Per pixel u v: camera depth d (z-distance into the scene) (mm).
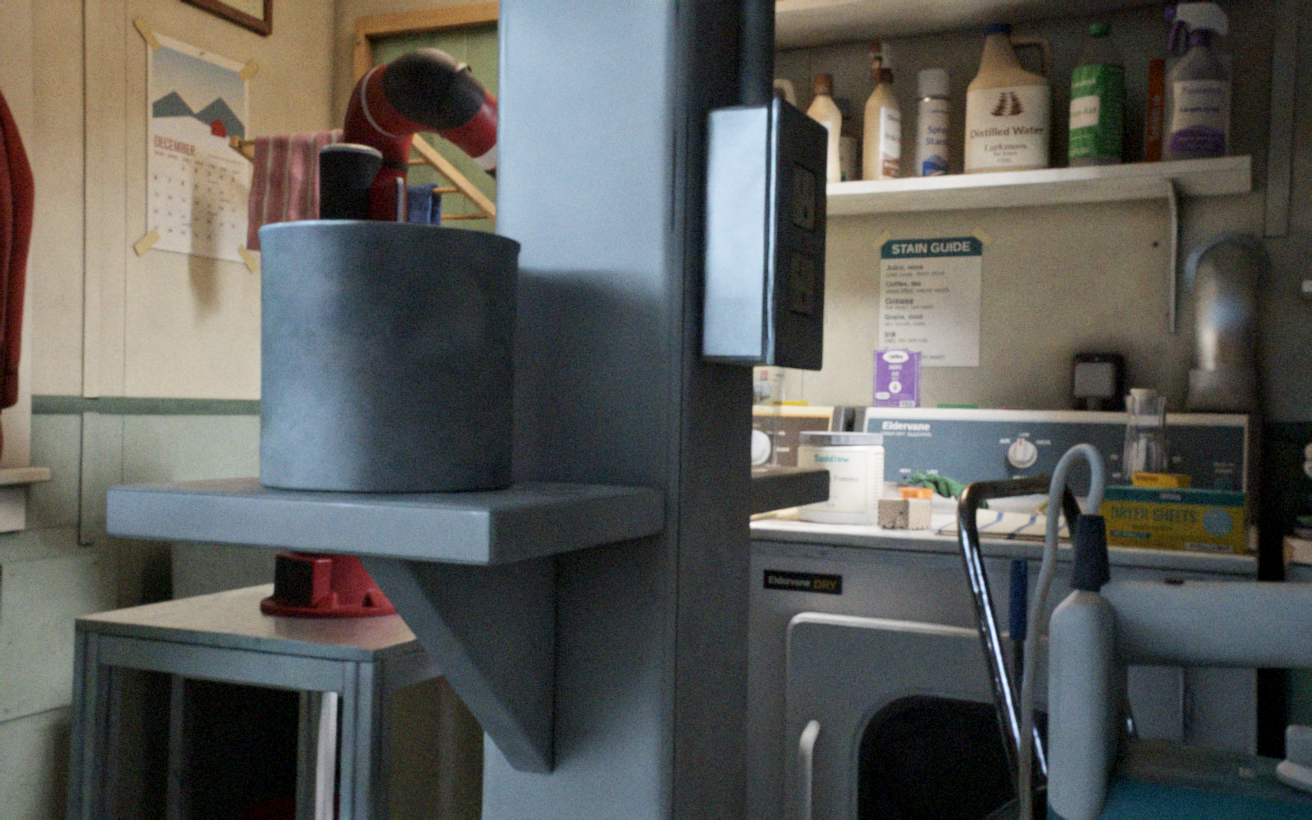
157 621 1621
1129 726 1536
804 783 1801
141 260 2652
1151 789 491
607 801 571
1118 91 2236
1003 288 2507
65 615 2501
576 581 578
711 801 599
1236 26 2346
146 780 2699
